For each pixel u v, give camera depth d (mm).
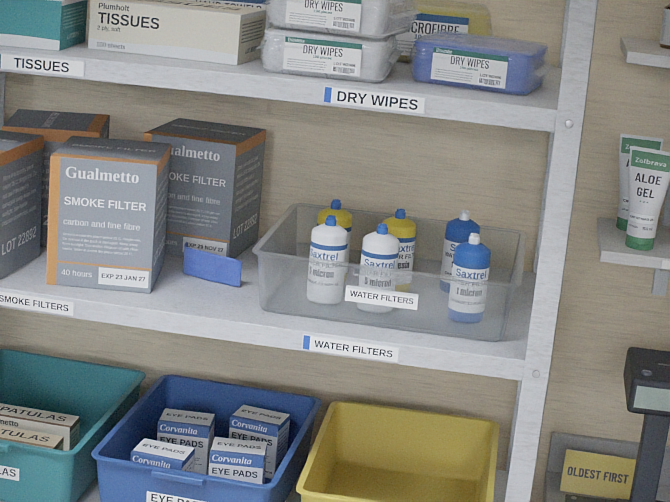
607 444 2290
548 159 2169
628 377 2001
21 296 1890
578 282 2248
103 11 1862
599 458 2244
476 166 2229
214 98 2273
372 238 1904
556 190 1727
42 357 2336
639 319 2247
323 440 2123
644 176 2003
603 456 2244
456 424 2241
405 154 2243
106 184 1889
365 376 2351
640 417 2288
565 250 1745
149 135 2091
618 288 2240
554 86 1913
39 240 2051
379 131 2241
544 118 1712
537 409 1804
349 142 2254
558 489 2249
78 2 1890
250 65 1842
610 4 2128
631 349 2072
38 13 1828
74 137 2014
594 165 2196
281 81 1756
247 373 2385
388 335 1847
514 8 2155
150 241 1910
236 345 2376
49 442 2044
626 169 2110
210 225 2100
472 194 2241
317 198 2286
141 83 1787
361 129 2245
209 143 2070
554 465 2315
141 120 2303
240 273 1987
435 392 2337
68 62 1794
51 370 2338
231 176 2073
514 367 1799
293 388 2378
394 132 2237
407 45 1990
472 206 2246
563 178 1722
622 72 2152
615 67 2152
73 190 1891
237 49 1824
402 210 2004
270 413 2216
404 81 1821
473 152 2224
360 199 2275
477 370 1809
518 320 1960
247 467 2052
